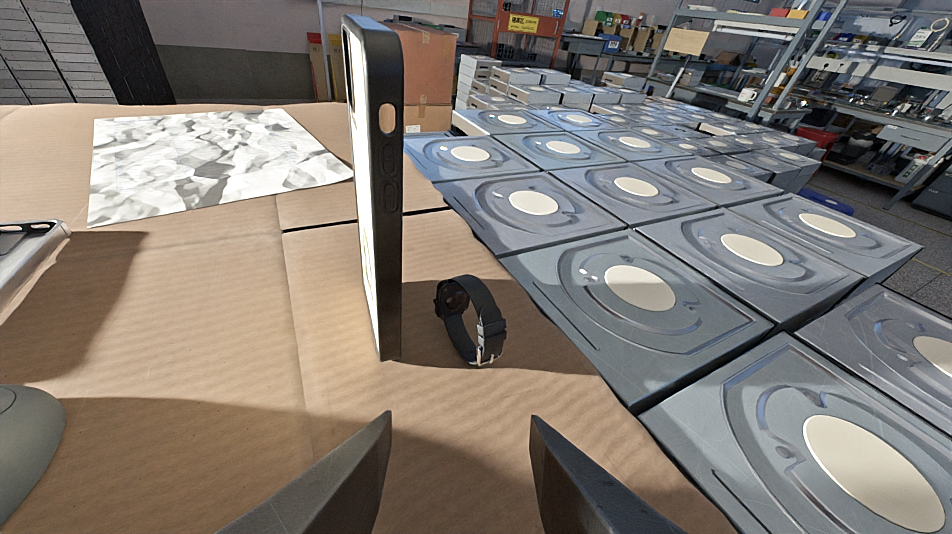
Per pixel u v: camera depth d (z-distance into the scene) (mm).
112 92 1855
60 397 156
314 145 428
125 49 2163
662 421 186
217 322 199
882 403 213
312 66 3855
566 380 194
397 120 108
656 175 498
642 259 313
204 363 178
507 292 248
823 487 167
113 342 182
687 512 147
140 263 230
